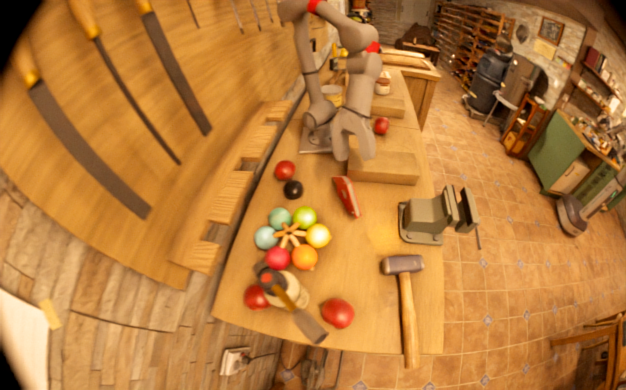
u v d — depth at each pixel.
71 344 0.080
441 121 2.270
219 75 0.326
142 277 0.247
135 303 0.222
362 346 0.372
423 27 3.760
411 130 0.754
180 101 0.252
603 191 0.729
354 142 0.719
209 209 0.317
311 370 0.791
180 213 0.300
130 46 0.124
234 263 0.490
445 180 1.721
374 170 0.570
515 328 0.944
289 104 0.492
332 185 0.612
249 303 0.381
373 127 0.724
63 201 0.094
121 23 0.091
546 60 1.013
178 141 0.271
